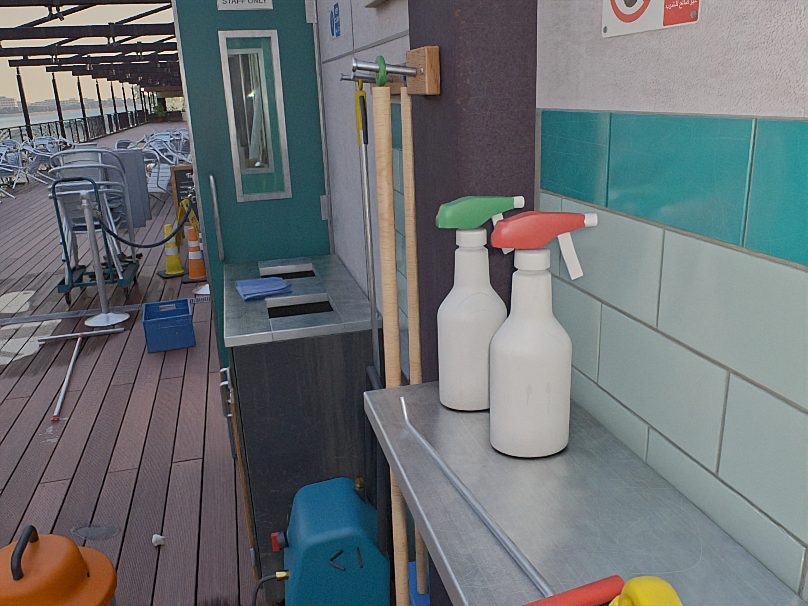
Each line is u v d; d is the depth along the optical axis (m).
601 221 0.709
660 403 0.642
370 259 1.679
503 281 0.893
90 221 4.708
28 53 16.059
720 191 0.529
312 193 2.735
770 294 0.490
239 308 2.059
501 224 0.638
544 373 0.662
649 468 0.664
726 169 0.520
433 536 0.578
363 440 2.011
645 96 0.616
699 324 0.573
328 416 1.960
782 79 0.461
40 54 16.129
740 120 0.499
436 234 0.972
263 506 1.990
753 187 0.494
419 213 1.050
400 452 0.714
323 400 1.941
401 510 1.084
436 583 1.228
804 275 0.458
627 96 0.643
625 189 0.659
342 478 1.845
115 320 4.865
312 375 1.911
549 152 0.807
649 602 0.381
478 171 0.841
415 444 0.729
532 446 0.685
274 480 1.975
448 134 0.867
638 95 0.626
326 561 1.632
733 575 0.515
